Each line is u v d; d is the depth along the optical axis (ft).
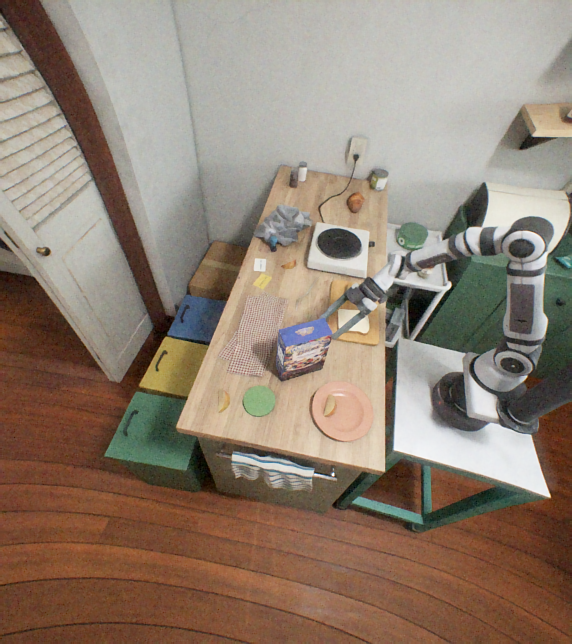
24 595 4.805
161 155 5.025
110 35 3.763
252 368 3.529
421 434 3.231
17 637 4.663
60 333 7.004
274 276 4.400
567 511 5.886
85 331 5.123
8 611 4.760
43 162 3.913
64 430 5.860
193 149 6.075
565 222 5.211
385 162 5.764
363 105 5.182
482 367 2.875
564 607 5.248
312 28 4.637
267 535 5.186
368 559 5.131
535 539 5.584
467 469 3.074
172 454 4.240
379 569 5.079
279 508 5.416
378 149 5.625
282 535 5.203
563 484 6.128
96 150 4.231
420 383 3.565
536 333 2.434
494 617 5.028
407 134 5.382
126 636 4.593
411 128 5.309
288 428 3.197
